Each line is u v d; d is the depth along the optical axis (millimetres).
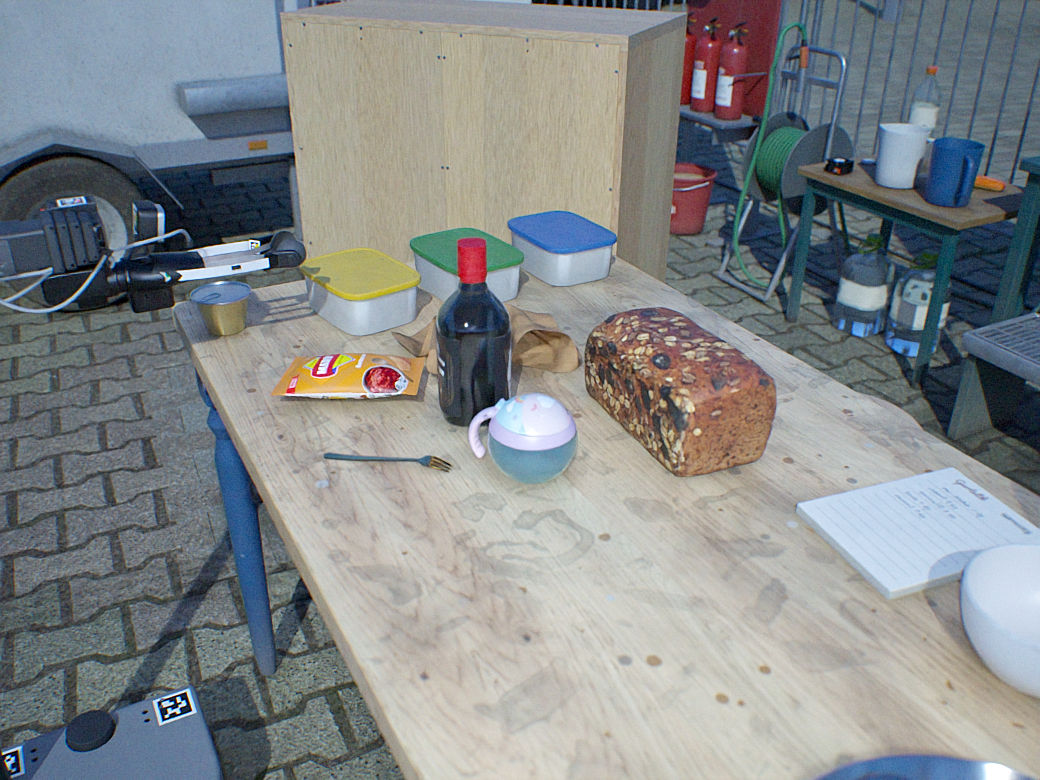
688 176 4173
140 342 3140
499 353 1109
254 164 3764
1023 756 721
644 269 2142
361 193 2122
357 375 1184
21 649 1882
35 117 3155
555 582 901
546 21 1896
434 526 978
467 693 777
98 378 2915
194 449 2551
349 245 2200
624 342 1116
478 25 1836
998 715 757
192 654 1879
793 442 1129
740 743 732
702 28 4011
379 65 1962
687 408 1012
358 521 985
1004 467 2494
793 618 858
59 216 1053
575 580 904
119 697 1778
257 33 3378
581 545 952
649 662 809
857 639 834
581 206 1909
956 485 1028
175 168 3609
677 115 2133
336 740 1689
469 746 729
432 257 1476
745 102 3880
